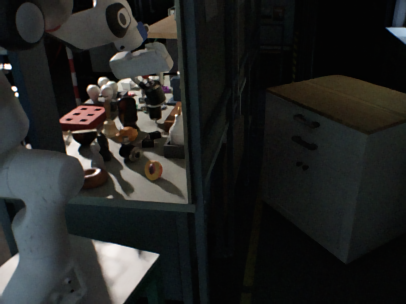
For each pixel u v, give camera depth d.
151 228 1.407
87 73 5.524
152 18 5.210
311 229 2.344
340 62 6.167
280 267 2.144
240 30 2.220
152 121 1.867
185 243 1.366
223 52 1.692
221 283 2.039
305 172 2.259
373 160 1.928
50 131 1.349
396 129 1.938
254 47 3.162
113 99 2.026
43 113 1.305
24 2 0.680
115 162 1.502
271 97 2.354
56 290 0.940
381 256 2.226
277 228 2.448
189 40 1.057
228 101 1.842
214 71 1.511
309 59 4.740
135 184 1.360
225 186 2.501
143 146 1.614
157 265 1.134
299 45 4.582
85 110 1.884
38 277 0.918
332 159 2.052
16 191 0.834
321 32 6.617
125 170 1.447
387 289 2.007
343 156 1.982
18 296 0.901
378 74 4.652
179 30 1.020
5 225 1.428
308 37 4.600
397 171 2.092
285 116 2.288
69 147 1.615
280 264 2.165
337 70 5.746
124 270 1.081
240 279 2.064
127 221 1.406
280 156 2.422
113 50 5.225
